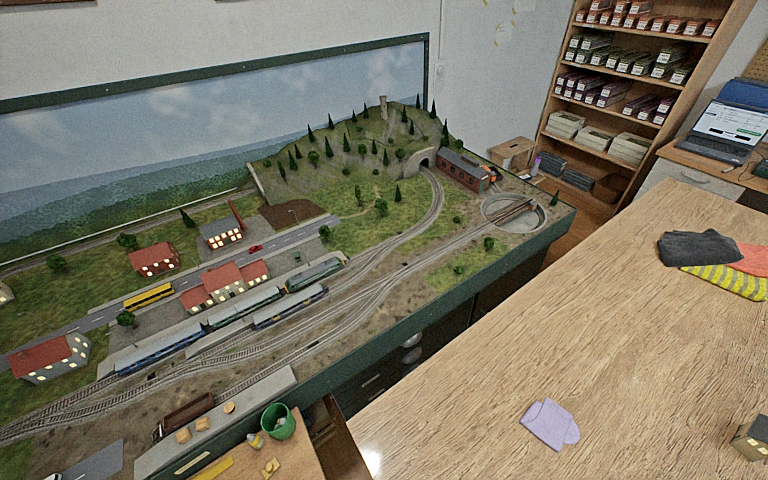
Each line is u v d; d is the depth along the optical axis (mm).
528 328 893
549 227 1228
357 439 696
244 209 1371
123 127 1131
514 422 714
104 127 1101
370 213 1329
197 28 1103
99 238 1246
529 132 2741
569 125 2568
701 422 706
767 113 1707
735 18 1655
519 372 799
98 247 1206
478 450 675
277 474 723
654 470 642
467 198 1395
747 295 938
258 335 906
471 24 1764
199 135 1284
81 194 1167
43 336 919
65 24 928
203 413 748
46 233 1170
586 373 794
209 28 1121
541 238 1245
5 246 1123
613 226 1216
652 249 1118
